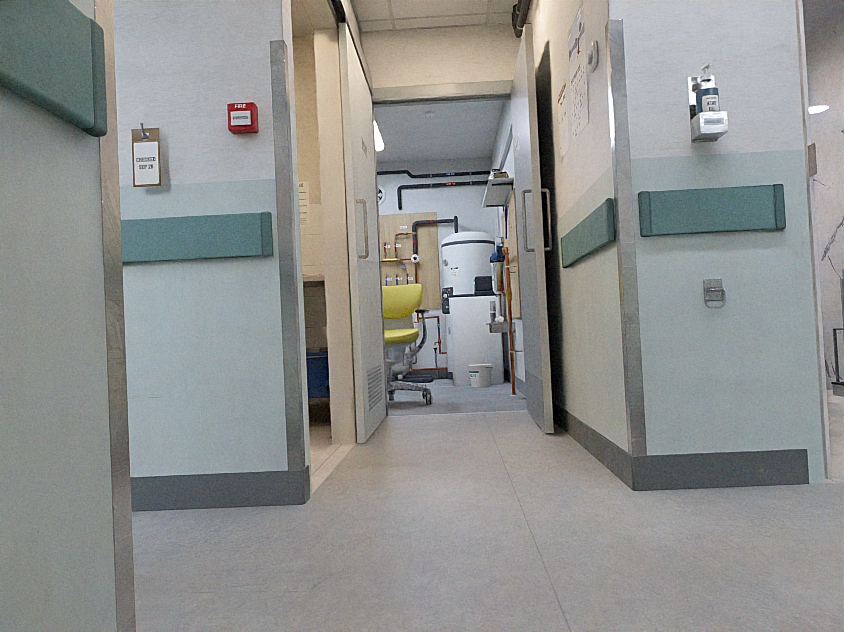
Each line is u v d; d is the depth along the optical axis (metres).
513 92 3.982
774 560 1.410
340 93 3.278
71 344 0.771
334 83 3.273
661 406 2.054
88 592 0.781
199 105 2.120
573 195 2.794
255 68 2.117
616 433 2.246
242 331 2.099
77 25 0.777
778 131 2.062
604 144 2.217
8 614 0.643
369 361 3.465
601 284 2.360
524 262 3.820
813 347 2.044
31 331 0.699
